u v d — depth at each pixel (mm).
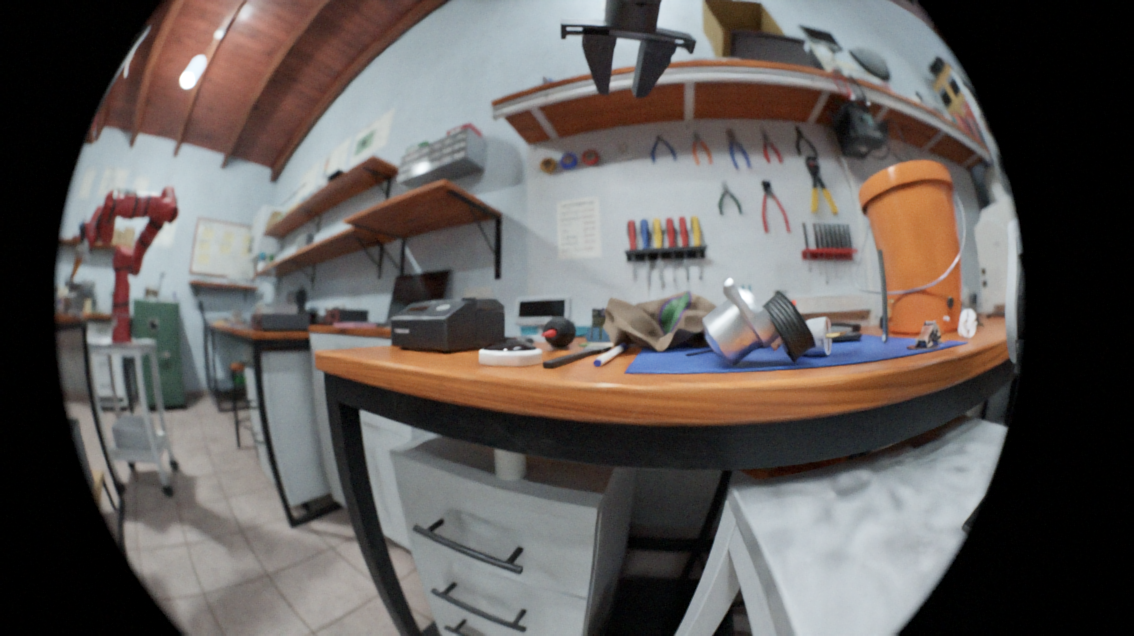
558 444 222
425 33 1521
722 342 207
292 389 874
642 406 188
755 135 744
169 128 840
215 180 1704
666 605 370
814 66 427
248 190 2149
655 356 320
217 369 1844
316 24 1187
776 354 254
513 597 303
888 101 297
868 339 256
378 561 342
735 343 202
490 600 318
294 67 1455
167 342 1082
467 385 243
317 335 881
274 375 808
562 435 221
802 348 174
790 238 708
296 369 903
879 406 111
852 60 478
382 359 312
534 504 294
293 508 790
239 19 606
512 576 306
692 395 175
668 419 181
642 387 190
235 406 1115
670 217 835
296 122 2043
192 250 1557
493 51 1227
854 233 597
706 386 173
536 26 1133
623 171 933
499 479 335
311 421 931
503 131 1157
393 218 1056
